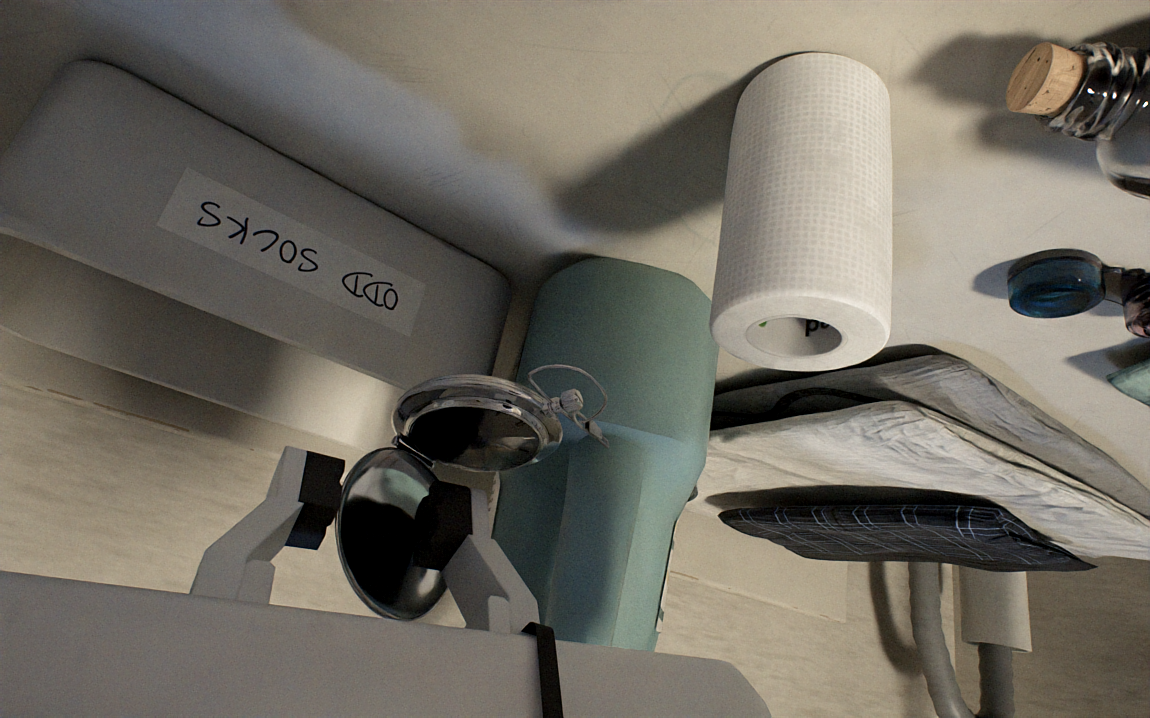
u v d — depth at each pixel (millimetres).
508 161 247
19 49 243
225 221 247
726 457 403
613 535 238
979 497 361
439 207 284
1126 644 635
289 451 158
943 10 162
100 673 101
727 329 171
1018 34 164
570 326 269
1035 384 323
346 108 237
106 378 377
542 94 213
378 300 277
